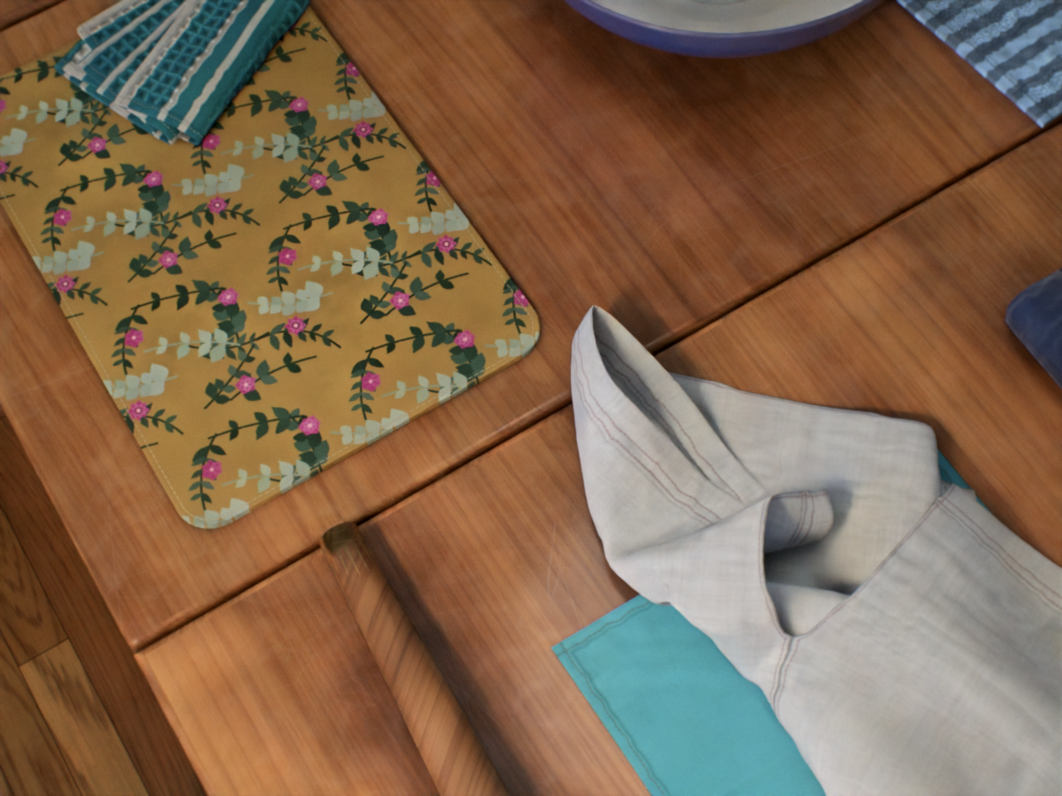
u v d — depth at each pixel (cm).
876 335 100.2
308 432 99.0
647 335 101.3
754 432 97.3
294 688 91.8
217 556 96.0
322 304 103.1
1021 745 84.8
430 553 95.2
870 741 84.3
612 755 89.1
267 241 105.5
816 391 98.7
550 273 103.8
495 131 109.1
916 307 101.0
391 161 107.9
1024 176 105.0
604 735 89.7
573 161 107.7
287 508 97.2
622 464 94.5
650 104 109.5
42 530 181.1
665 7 110.6
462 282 103.3
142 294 104.1
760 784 87.9
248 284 104.1
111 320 103.4
